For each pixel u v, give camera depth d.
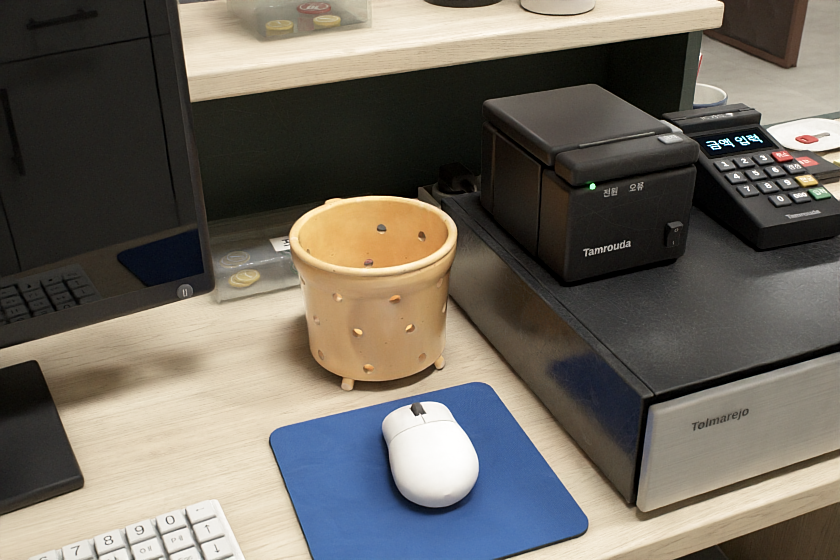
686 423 0.657
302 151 1.073
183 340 0.897
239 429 0.784
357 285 0.762
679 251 0.801
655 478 0.671
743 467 0.705
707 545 0.702
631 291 0.769
